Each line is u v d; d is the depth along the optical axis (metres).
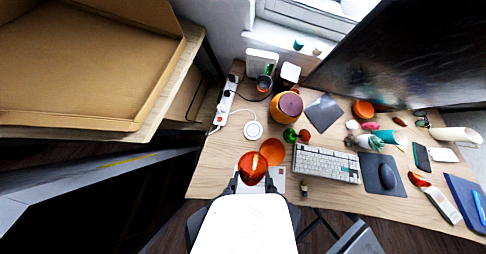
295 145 0.520
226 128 0.500
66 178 0.341
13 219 0.300
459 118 0.821
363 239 0.456
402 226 1.230
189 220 0.133
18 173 0.466
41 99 0.299
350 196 0.515
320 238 1.049
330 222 1.102
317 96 0.657
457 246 1.284
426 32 0.196
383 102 0.452
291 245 0.103
